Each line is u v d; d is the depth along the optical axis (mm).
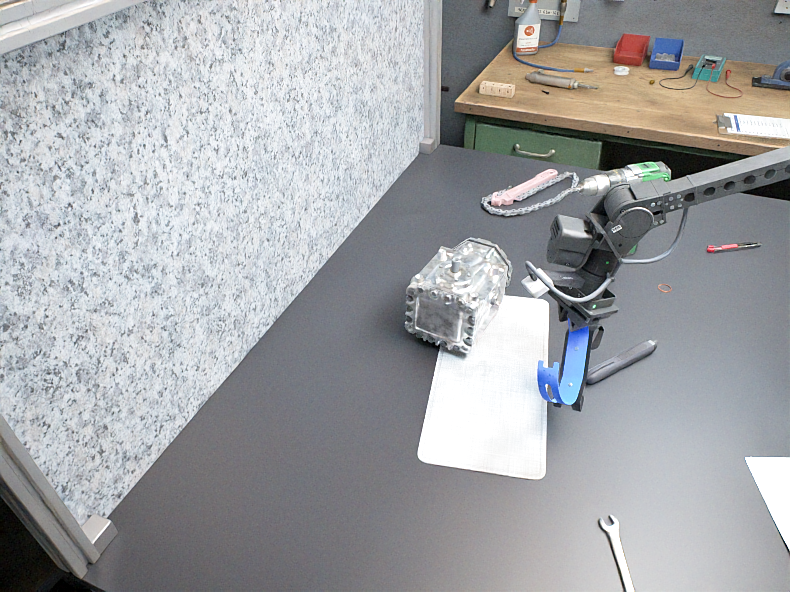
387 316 1325
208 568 904
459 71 2894
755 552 896
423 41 1729
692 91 2142
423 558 905
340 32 1290
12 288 725
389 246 1528
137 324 934
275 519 962
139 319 936
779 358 1192
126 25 785
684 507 955
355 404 1137
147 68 834
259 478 1021
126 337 919
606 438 1060
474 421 1095
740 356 1199
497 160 1860
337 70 1316
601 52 2481
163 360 1011
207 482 1018
